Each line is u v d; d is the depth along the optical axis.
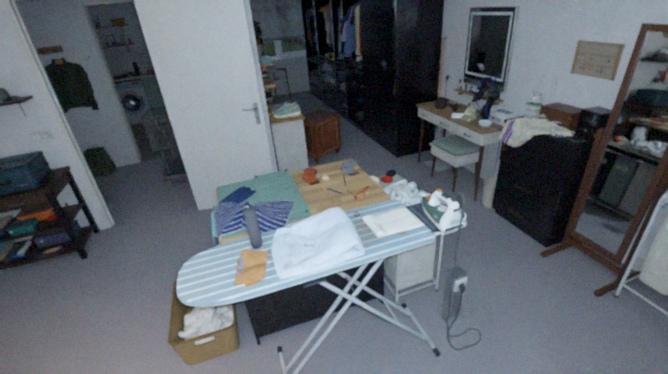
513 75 3.020
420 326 2.069
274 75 7.781
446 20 3.706
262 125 3.160
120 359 2.029
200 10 2.658
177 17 2.668
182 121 3.079
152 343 2.121
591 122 2.272
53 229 2.741
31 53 2.555
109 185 4.264
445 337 2.017
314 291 2.018
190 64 2.848
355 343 2.029
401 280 2.197
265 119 3.422
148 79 6.427
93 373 1.953
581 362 1.802
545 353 1.869
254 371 1.912
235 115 3.093
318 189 1.999
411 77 3.924
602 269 2.391
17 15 2.454
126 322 2.284
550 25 2.569
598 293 2.159
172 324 1.978
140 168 4.681
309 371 1.890
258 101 3.048
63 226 2.756
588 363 1.793
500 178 2.891
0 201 2.501
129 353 2.064
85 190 3.143
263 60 3.260
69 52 4.033
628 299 2.139
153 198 3.863
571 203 2.455
